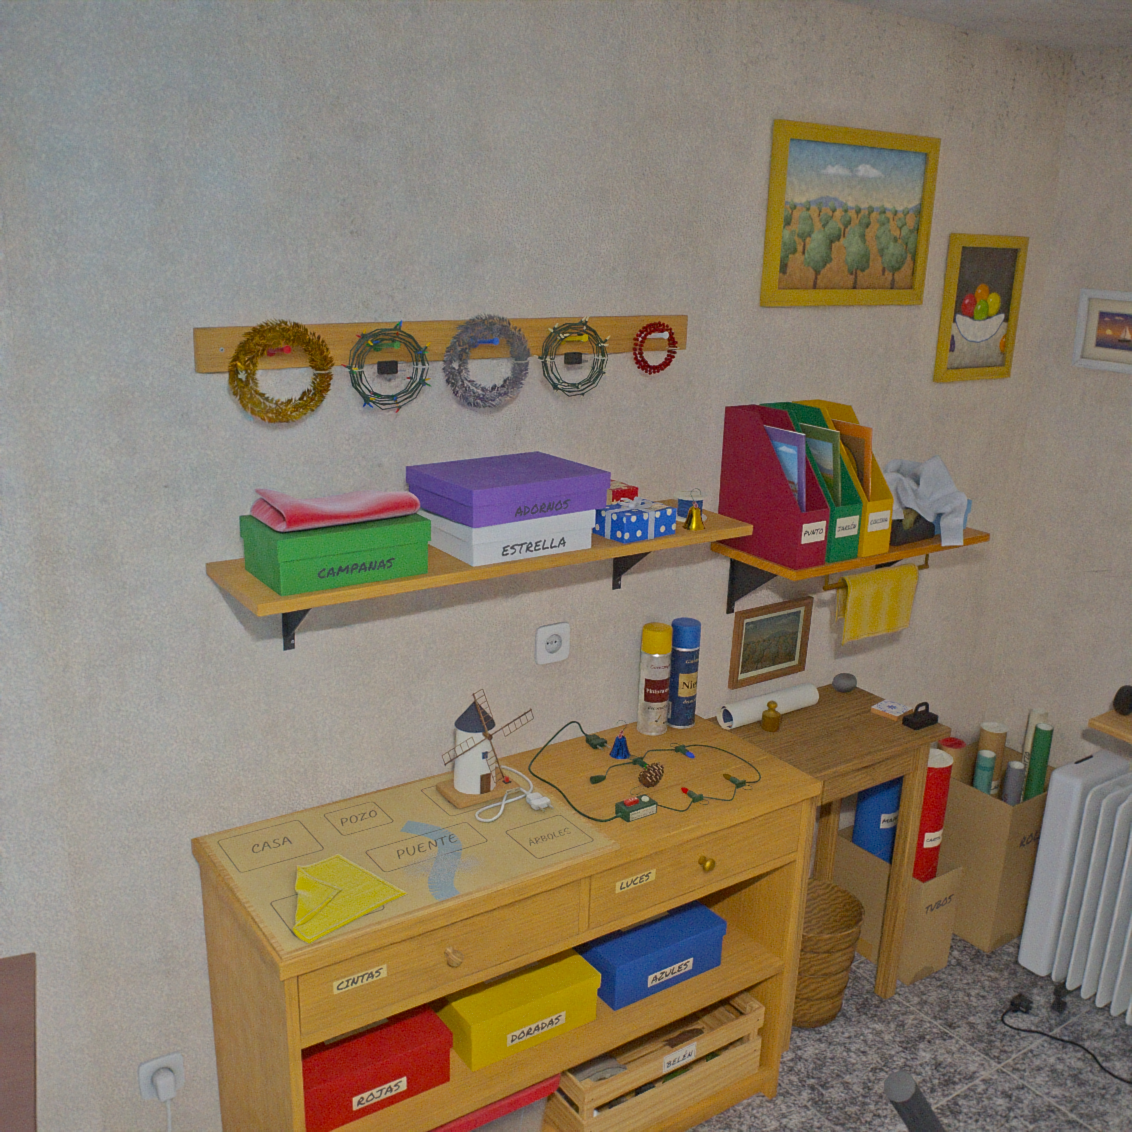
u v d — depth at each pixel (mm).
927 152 2599
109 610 1830
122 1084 2052
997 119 2741
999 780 3241
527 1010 2085
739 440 2437
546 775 2271
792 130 2357
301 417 1862
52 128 1607
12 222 1609
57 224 1644
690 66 2199
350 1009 1777
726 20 2219
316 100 1812
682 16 2160
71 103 1613
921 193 2635
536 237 2103
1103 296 2856
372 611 2106
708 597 2585
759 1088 2513
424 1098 1983
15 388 1627
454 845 1989
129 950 1996
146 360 1766
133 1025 2036
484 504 1886
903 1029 2730
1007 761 3252
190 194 1740
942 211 2709
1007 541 3200
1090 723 2756
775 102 2340
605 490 2043
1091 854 2717
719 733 2484
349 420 1985
